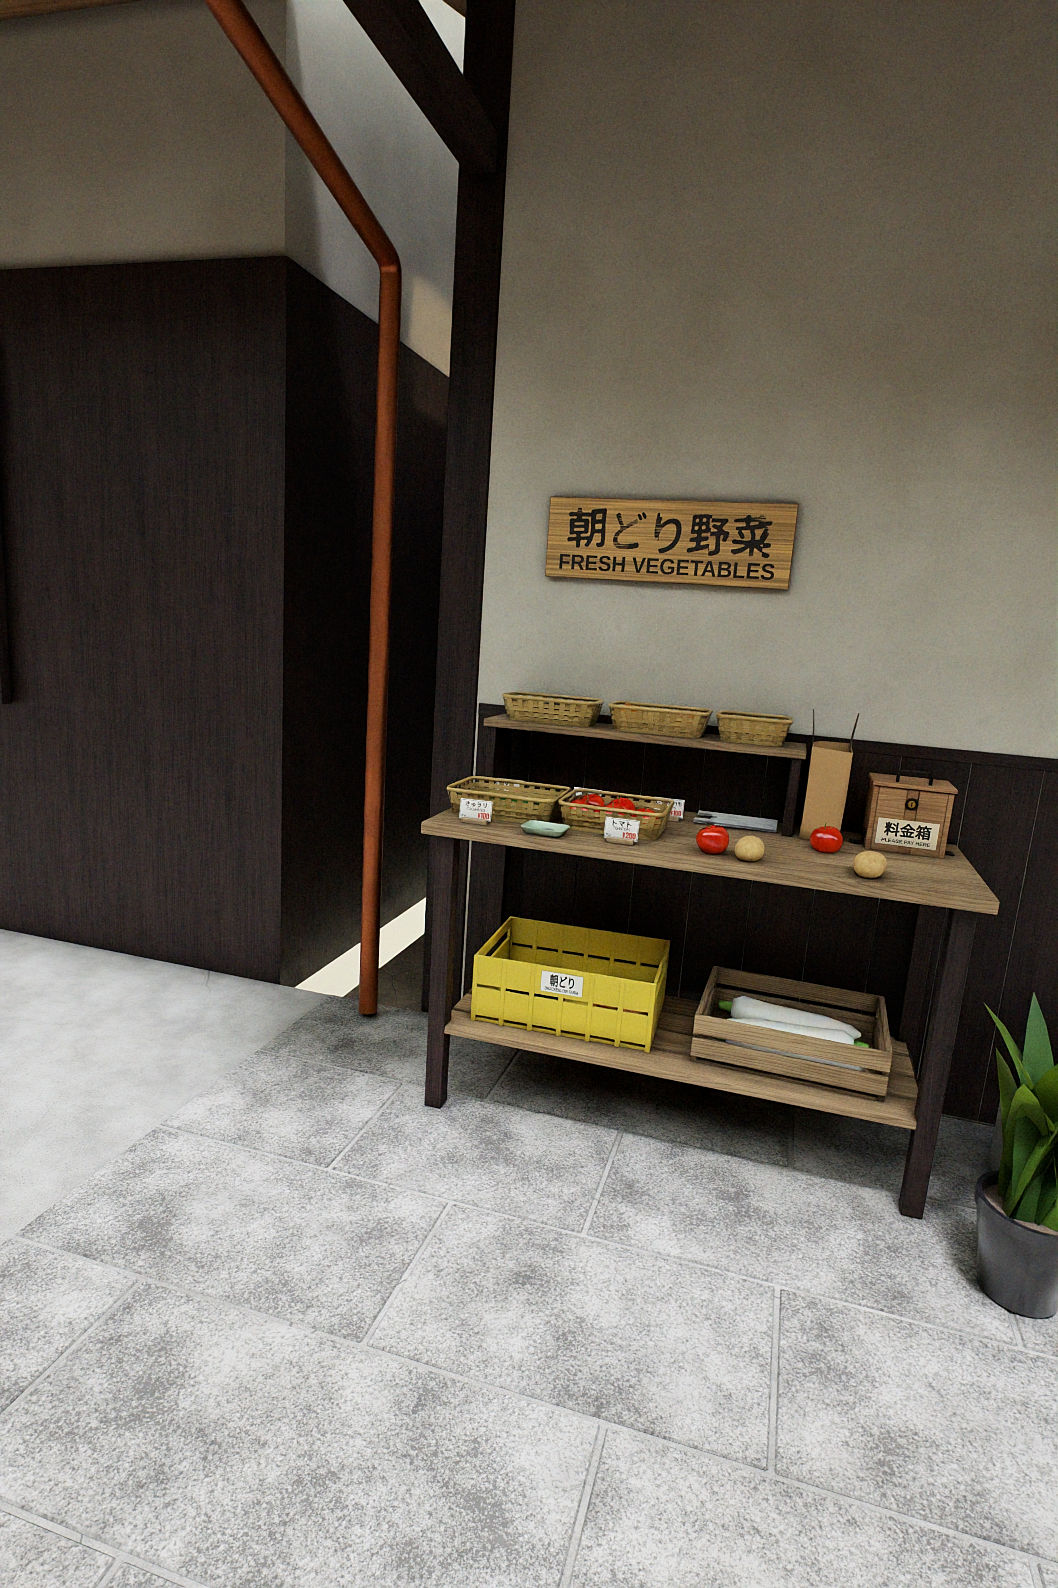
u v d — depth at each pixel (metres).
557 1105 2.208
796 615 2.174
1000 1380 1.466
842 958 2.288
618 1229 1.769
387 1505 1.191
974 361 1.972
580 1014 2.077
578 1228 1.764
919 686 2.124
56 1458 1.223
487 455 2.314
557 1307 1.556
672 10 2.016
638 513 2.218
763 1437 1.331
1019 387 1.957
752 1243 1.756
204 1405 1.319
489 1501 1.206
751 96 2.002
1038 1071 1.616
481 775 2.483
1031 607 2.027
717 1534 1.182
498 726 2.252
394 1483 1.221
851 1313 1.590
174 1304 1.504
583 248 2.162
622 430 2.212
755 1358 1.476
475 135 2.038
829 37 1.940
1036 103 1.857
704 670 2.261
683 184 2.074
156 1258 1.605
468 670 2.436
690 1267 1.677
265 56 1.613
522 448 2.291
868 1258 1.736
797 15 1.950
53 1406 1.301
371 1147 1.982
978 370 1.973
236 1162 1.896
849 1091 1.923
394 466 2.290
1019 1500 1.260
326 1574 1.100
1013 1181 1.614
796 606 2.170
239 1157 1.914
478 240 2.223
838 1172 2.012
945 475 2.028
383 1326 1.488
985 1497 1.261
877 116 1.941
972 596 2.057
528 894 2.508
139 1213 1.719
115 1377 1.356
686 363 2.142
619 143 2.097
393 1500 1.198
